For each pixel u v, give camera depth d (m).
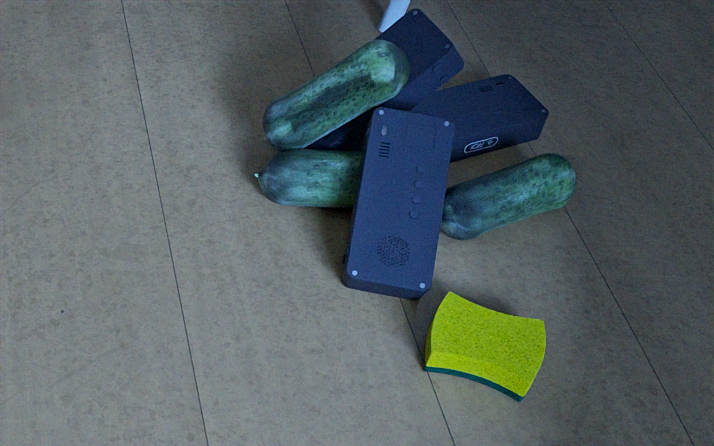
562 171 0.872
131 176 0.954
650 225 0.899
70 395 0.791
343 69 0.865
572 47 1.076
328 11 1.126
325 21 1.113
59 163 0.968
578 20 1.110
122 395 0.790
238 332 0.828
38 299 0.856
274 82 1.043
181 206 0.926
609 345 0.811
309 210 0.919
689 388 0.781
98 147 0.982
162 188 0.942
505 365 0.766
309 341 0.821
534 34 1.093
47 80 1.053
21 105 1.027
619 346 0.810
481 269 0.868
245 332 0.828
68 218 0.919
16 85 1.049
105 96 1.033
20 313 0.847
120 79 1.051
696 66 1.053
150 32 1.105
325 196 0.888
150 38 1.098
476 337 0.785
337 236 0.897
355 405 0.779
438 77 0.886
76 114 1.015
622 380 0.788
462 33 1.095
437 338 0.785
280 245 0.891
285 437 0.761
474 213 0.855
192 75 1.053
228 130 0.994
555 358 0.803
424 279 0.819
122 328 0.834
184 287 0.862
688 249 0.878
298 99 0.887
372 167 0.846
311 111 0.880
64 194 0.940
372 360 0.807
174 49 1.084
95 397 0.789
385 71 0.844
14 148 0.984
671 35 1.090
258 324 0.834
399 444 0.755
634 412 0.767
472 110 0.960
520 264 0.871
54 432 0.769
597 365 0.798
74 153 0.977
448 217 0.865
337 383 0.793
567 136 0.980
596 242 0.886
